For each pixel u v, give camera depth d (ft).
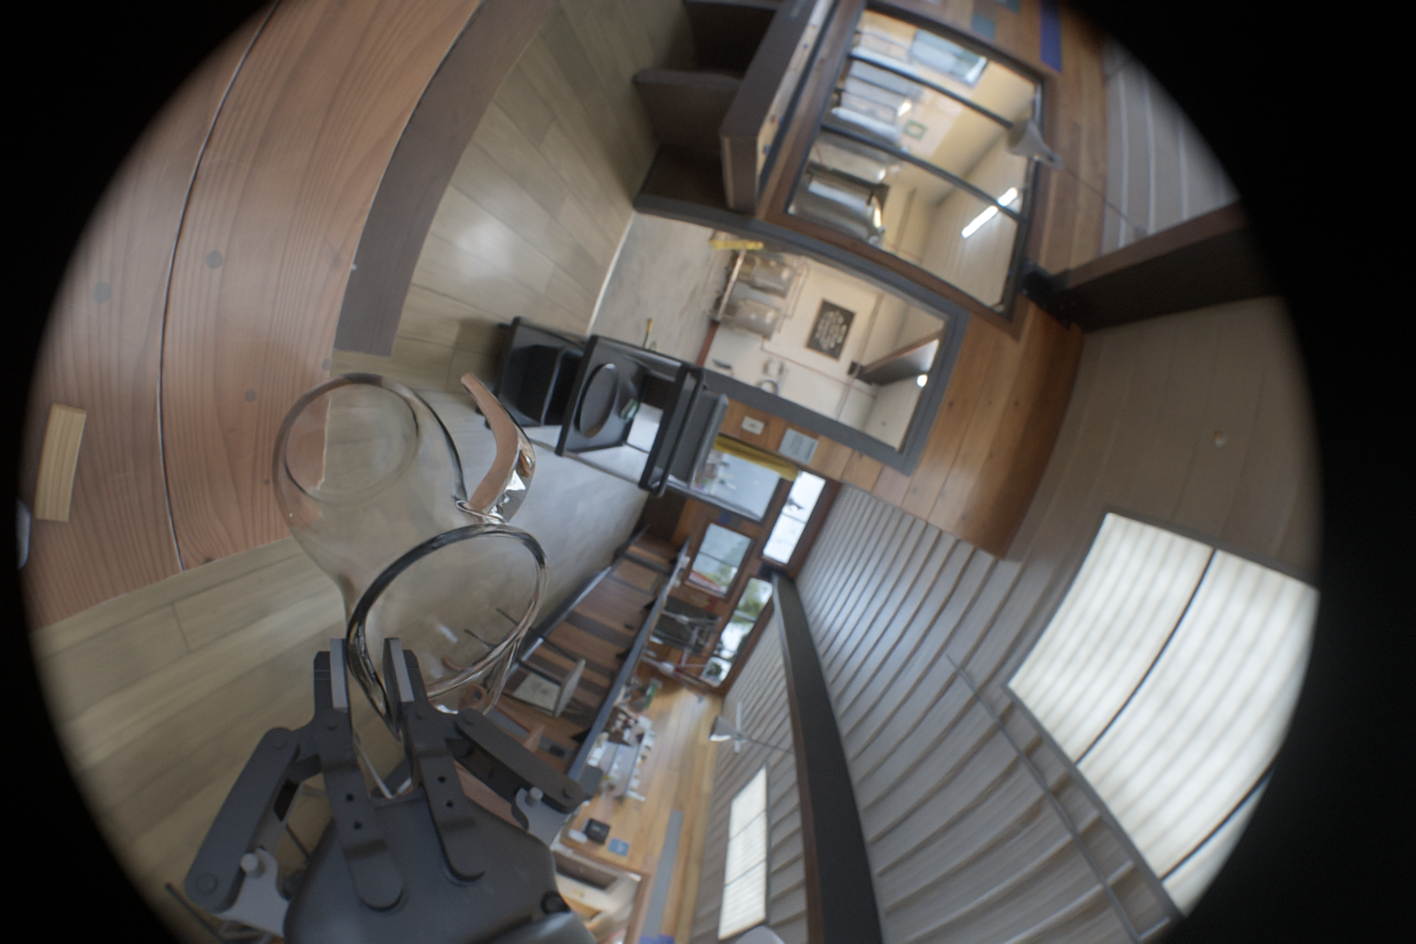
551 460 7.983
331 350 0.804
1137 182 2.358
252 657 2.226
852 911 4.310
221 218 0.318
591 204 4.865
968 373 5.557
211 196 0.266
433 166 1.357
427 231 1.610
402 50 0.396
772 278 15.690
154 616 1.200
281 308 0.588
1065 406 5.118
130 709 0.881
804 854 5.872
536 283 4.768
